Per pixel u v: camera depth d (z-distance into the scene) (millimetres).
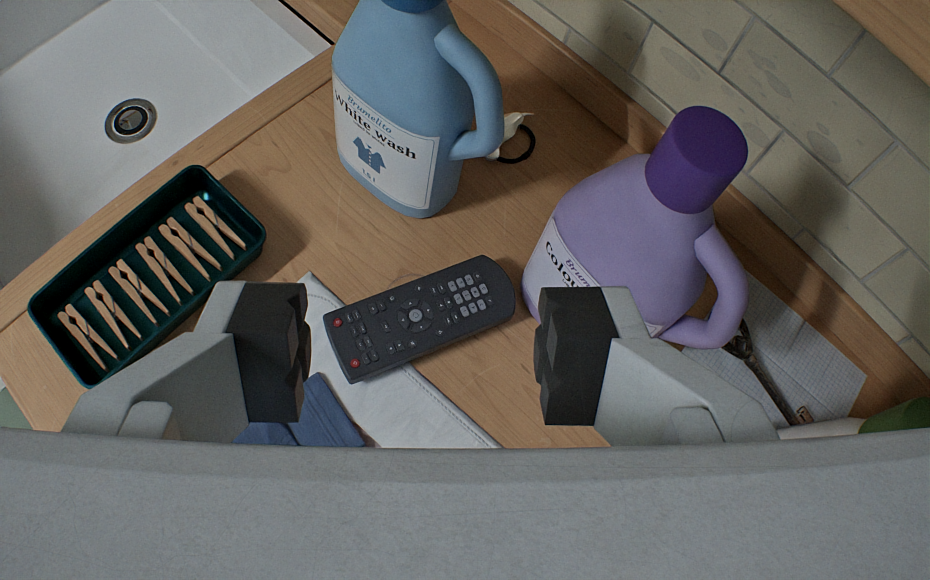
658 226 424
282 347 101
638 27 602
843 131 507
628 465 68
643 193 419
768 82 535
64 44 994
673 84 618
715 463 68
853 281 599
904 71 429
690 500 64
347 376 557
